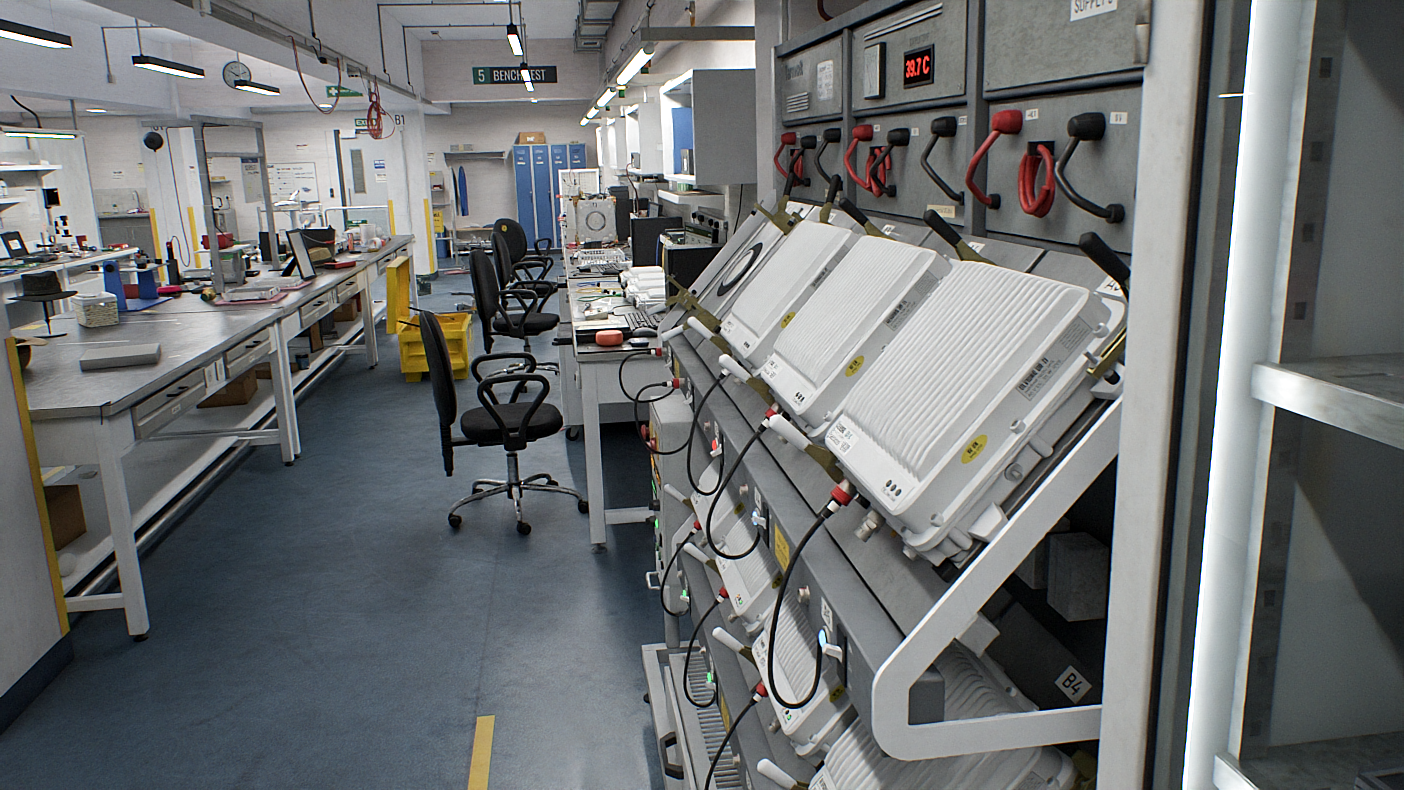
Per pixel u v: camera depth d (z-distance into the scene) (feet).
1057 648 4.087
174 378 12.685
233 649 11.354
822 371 4.361
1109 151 3.766
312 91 43.430
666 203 26.354
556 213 55.730
